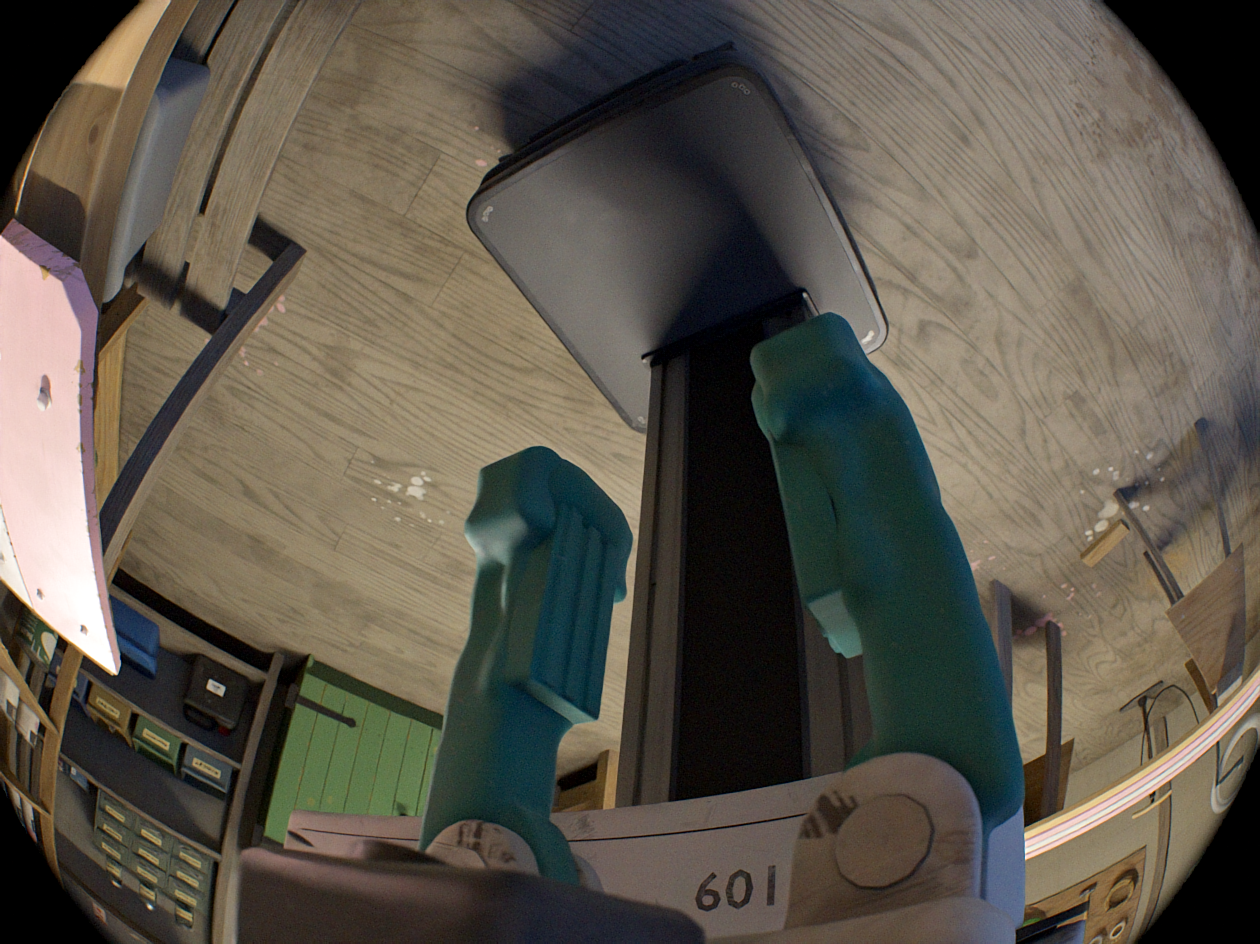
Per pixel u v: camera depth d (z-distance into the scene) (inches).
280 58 23.99
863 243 40.24
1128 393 44.80
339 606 76.52
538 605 3.82
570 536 4.18
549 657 3.67
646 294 33.87
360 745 83.22
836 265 31.51
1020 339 43.44
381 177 39.05
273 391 52.96
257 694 90.44
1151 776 39.59
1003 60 28.18
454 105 35.40
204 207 39.71
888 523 2.91
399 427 55.11
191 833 72.02
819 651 20.67
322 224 41.55
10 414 10.06
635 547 63.72
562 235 31.74
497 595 4.14
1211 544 57.25
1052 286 39.64
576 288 33.90
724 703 21.33
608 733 94.53
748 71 24.81
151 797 70.62
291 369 51.15
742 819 8.36
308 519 65.07
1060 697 64.76
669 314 34.62
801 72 32.34
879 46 30.00
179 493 64.34
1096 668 78.31
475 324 47.44
